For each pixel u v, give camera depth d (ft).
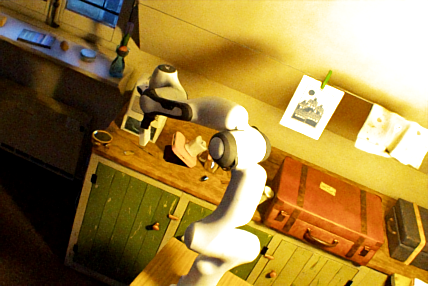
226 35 6.764
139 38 8.264
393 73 5.965
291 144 8.729
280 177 7.296
